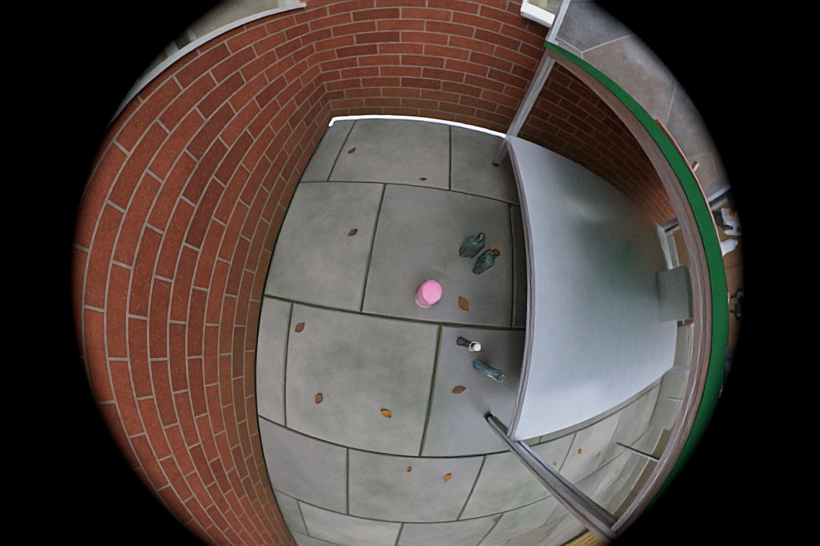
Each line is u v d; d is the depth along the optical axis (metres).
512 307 0.738
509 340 0.698
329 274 0.745
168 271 0.251
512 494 0.498
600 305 0.497
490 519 0.441
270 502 0.385
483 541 0.354
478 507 0.487
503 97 0.686
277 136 0.571
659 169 0.085
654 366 0.416
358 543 0.366
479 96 0.727
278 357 0.666
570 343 0.470
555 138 0.823
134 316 0.126
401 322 0.712
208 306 0.416
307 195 0.826
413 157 0.880
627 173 0.717
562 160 0.646
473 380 0.665
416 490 0.535
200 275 0.378
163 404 0.149
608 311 0.492
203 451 0.214
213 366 0.410
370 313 0.726
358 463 0.572
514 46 0.345
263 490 0.398
